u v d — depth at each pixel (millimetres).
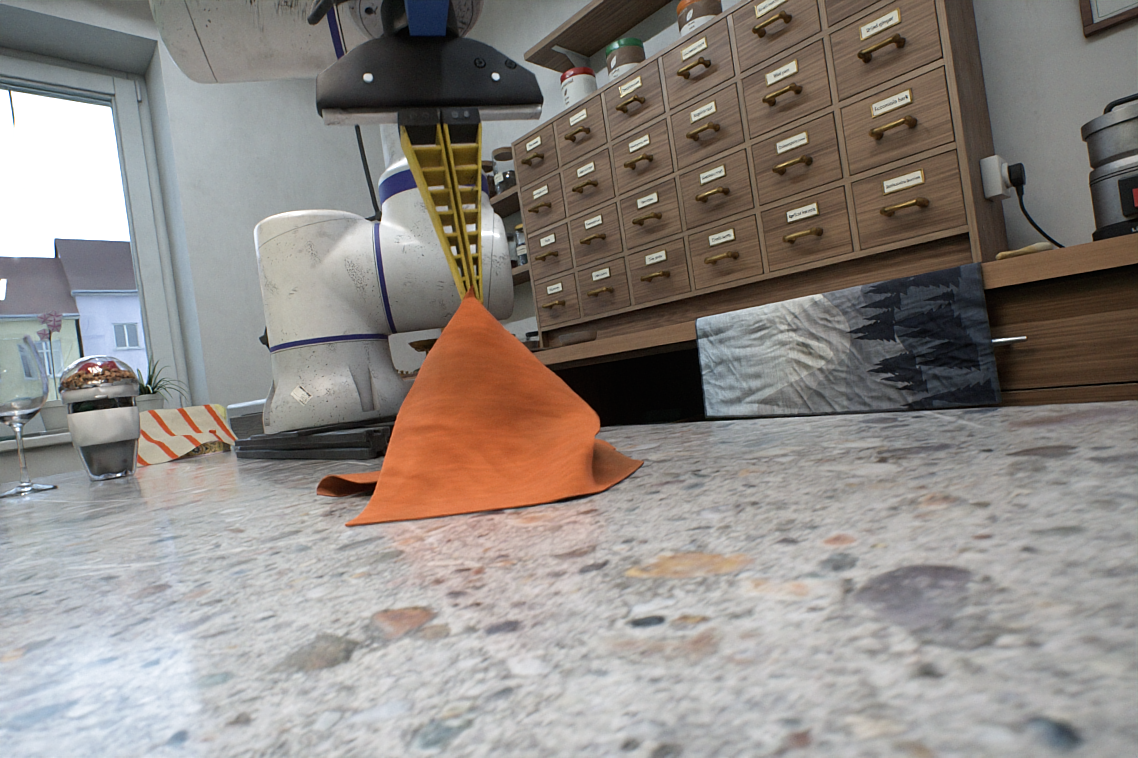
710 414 1232
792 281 1459
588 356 1477
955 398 914
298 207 2568
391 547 232
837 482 233
